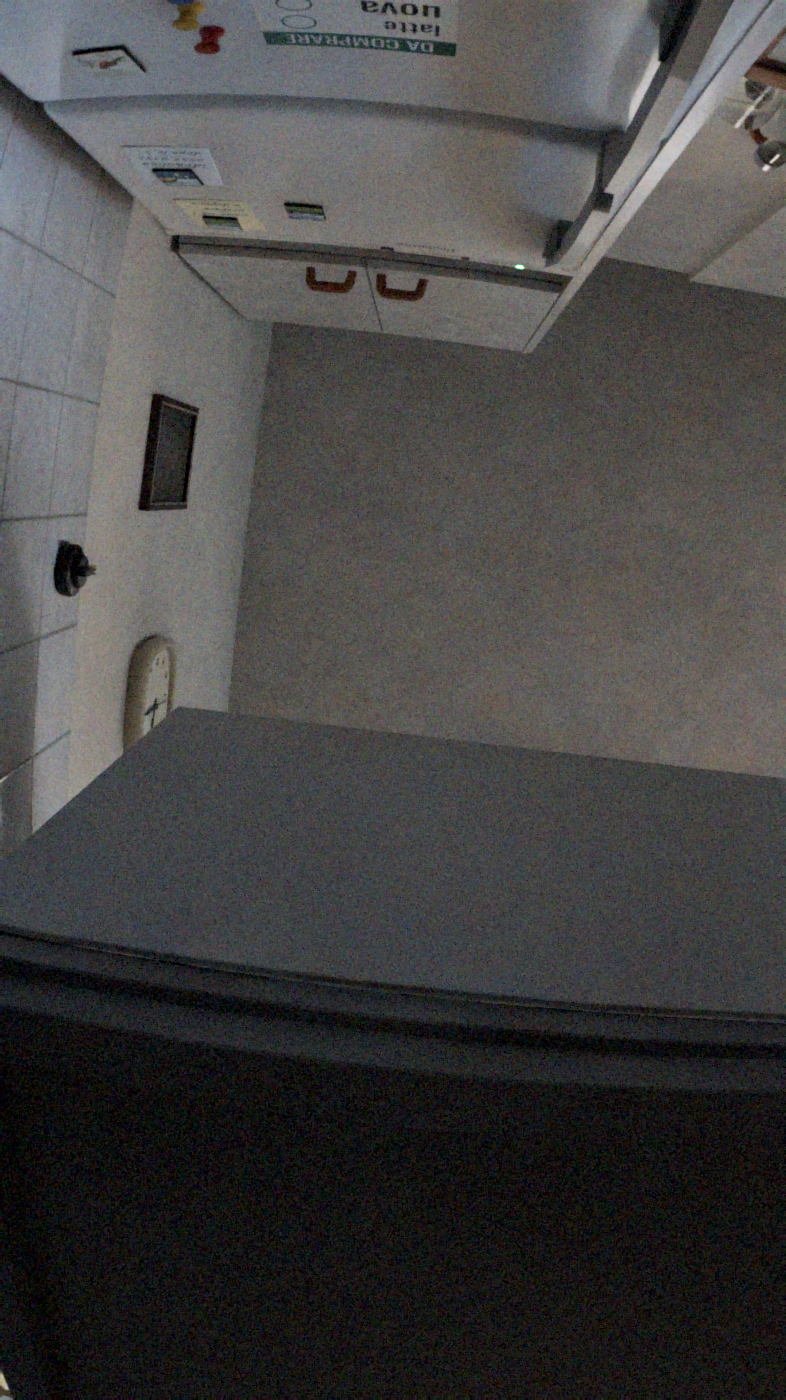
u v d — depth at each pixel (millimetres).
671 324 2536
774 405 2576
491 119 720
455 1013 582
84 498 1290
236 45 581
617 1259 609
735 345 2544
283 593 2685
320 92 675
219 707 2611
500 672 2726
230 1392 643
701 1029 589
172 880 707
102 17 513
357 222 1075
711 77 558
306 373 2568
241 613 2696
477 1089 534
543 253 1103
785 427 2588
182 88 670
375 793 985
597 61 555
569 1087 534
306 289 1709
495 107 673
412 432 2600
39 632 1199
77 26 523
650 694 2737
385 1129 585
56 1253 613
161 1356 635
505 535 2653
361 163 854
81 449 1242
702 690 2734
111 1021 534
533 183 854
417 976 612
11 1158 587
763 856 926
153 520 1693
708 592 2681
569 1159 590
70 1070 534
